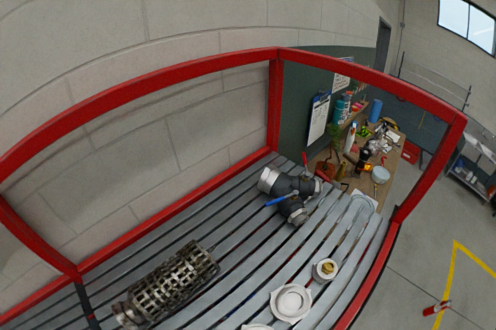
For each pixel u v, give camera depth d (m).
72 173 0.347
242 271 0.459
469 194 1.955
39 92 0.214
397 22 2.158
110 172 0.432
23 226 0.229
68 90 0.267
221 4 0.407
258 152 0.813
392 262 1.516
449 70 1.863
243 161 0.772
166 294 0.330
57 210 0.337
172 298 0.334
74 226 0.392
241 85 0.619
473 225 1.486
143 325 0.323
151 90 0.365
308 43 0.750
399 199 2.144
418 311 1.000
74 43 0.227
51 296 0.295
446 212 1.822
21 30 0.110
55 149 0.292
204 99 0.546
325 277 0.398
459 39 1.351
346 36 0.975
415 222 1.828
